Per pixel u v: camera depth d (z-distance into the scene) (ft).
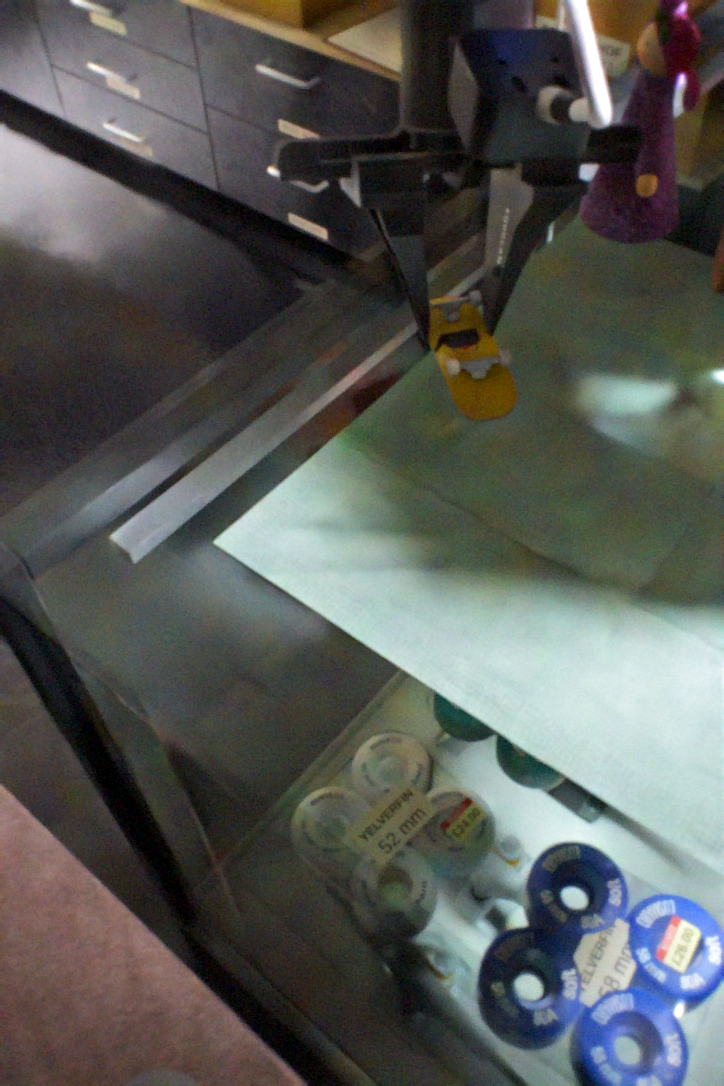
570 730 1.154
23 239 7.288
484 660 1.220
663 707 1.170
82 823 4.372
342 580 1.308
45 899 1.152
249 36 5.992
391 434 1.478
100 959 1.107
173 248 7.148
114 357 6.395
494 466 1.429
